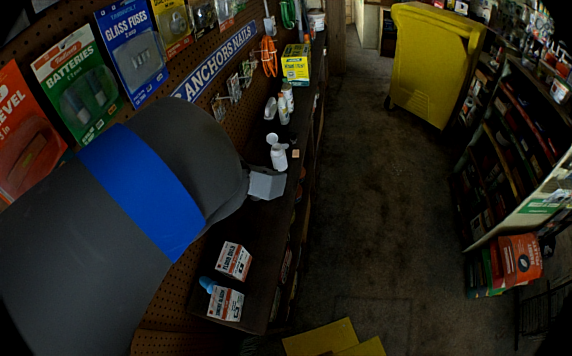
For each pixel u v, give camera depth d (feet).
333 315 4.141
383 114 7.929
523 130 2.563
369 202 5.755
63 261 0.179
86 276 0.198
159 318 1.556
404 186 5.883
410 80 6.366
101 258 0.225
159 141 0.371
